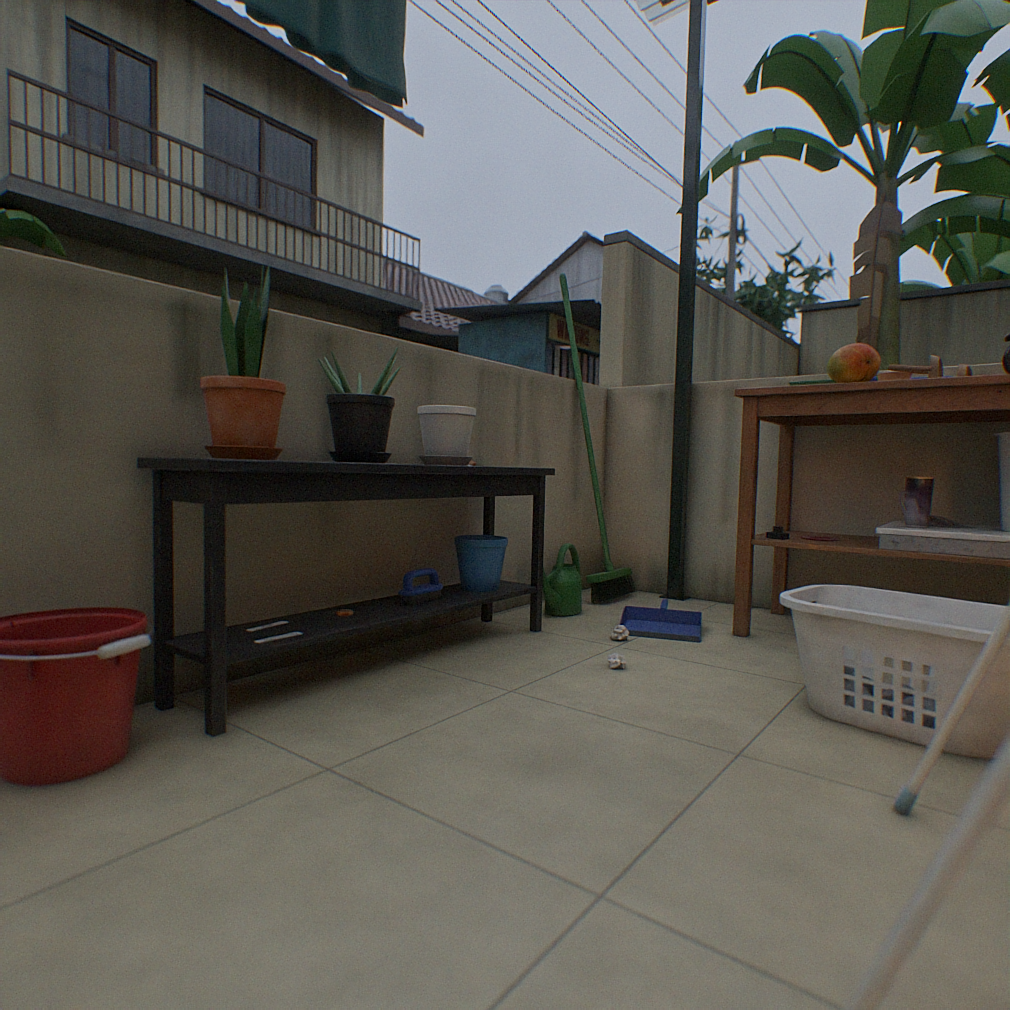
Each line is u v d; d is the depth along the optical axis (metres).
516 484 1.883
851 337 5.025
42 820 0.896
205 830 0.882
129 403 1.282
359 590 1.771
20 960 0.645
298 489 1.302
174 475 1.243
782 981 0.641
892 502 2.175
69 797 0.959
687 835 0.897
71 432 1.206
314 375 1.619
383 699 1.394
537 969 0.650
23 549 1.156
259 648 1.258
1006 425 1.986
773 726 1.294
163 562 1.284
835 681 1.311
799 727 1.291
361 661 1.661
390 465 1.459
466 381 2.071
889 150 4.304
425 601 1.735
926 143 4.348
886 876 0.814
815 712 1.376
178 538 1.374
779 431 2.383
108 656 0.991
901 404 1.732
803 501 2.342
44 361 1.166
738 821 0.936
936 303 4.689
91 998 0.602
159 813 0.921
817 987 0.635
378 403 1.490
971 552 1.674
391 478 1.498
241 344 1.324
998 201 4.119
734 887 0.786
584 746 1.179
